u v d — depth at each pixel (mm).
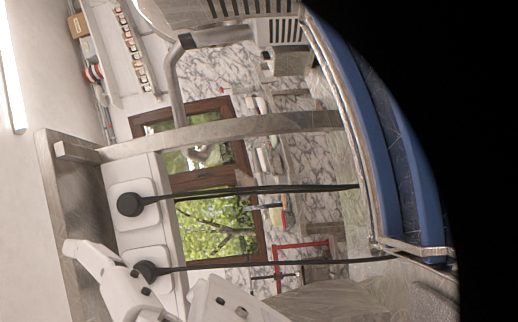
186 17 373
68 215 502
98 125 2749
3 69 1639
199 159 776
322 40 240
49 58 2127
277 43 438
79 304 519
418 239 180
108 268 159
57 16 2294
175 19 381
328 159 1956
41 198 1946
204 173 2444
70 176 517
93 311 544
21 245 1765
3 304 1620
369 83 180
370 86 181
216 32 468
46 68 2082
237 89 1703
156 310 133
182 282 566
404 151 168
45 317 1899
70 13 2487
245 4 305
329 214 2090
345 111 277
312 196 2126
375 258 351
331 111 358
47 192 493
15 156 1756
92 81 2558
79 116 2454
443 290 232
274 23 361
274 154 1783
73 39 2397
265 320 148
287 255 2365
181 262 574
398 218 221
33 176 1890
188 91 2337
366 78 181
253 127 438
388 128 184
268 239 2411
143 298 134
